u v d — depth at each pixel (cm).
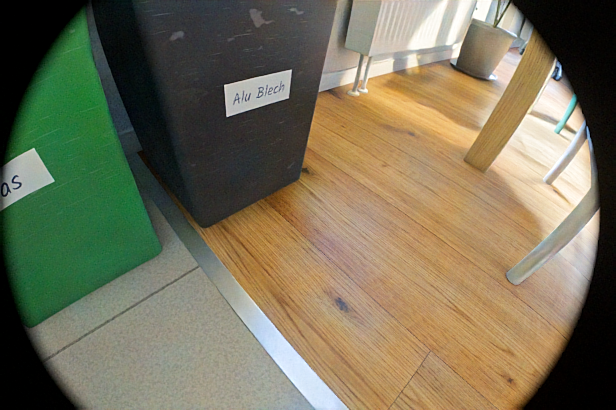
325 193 51.2
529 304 38.1
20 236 21.2
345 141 64.8
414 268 41.3
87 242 27.9
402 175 57.6
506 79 131.5
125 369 27.5
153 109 27.8
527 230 49.9
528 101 47.7
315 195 50.5
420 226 47.7
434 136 71.7
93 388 25.3
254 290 36.3
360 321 34.7
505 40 104.4
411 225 47.6
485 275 41.5
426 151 65.7
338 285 38.1
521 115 50.1
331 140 64.4
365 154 61.7
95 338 29.3
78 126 20.2
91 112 20.3
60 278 27.8
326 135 65.8
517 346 33.3
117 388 26.0
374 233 45.5
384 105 81.9
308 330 33.3
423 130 73.4
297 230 44.3
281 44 29.3
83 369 26.5
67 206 23.7
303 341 32.3
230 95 29.3
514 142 76.8
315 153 60.0
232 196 41.6
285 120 38.7
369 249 43.0
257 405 27.0
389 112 78.8
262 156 40.4
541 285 40.8
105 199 26.4
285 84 33.9
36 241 23.0
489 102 98.7
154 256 37.7
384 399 28.4
